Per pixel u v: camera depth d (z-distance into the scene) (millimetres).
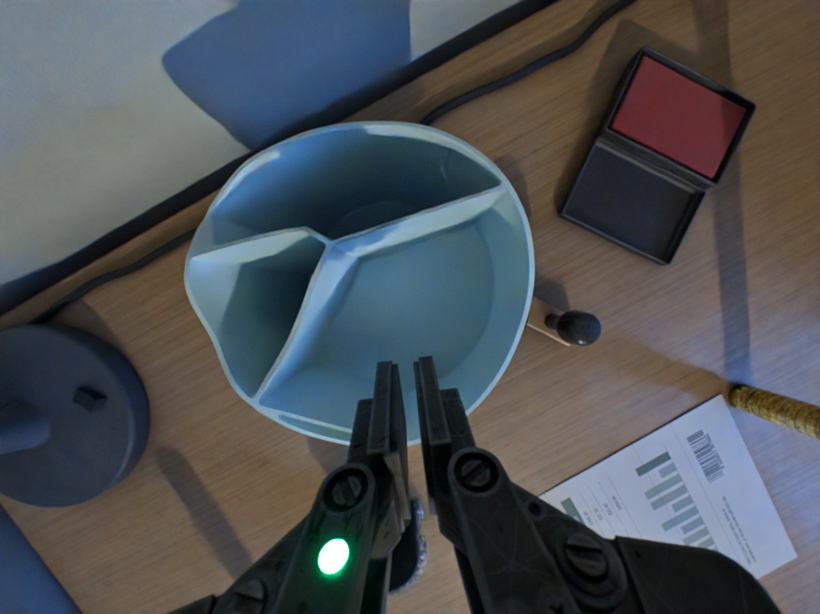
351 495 56
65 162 170
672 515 267
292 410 120
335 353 180
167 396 250
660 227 237
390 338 180
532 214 238
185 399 250
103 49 131
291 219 164
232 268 130
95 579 267
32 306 240
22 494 235
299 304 204
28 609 256
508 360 131
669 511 267
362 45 198
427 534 267
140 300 241
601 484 263
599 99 229
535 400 255
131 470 250
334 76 211
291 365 137
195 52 151
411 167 154
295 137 115
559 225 239
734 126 219
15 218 187
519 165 234
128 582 268
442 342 181
